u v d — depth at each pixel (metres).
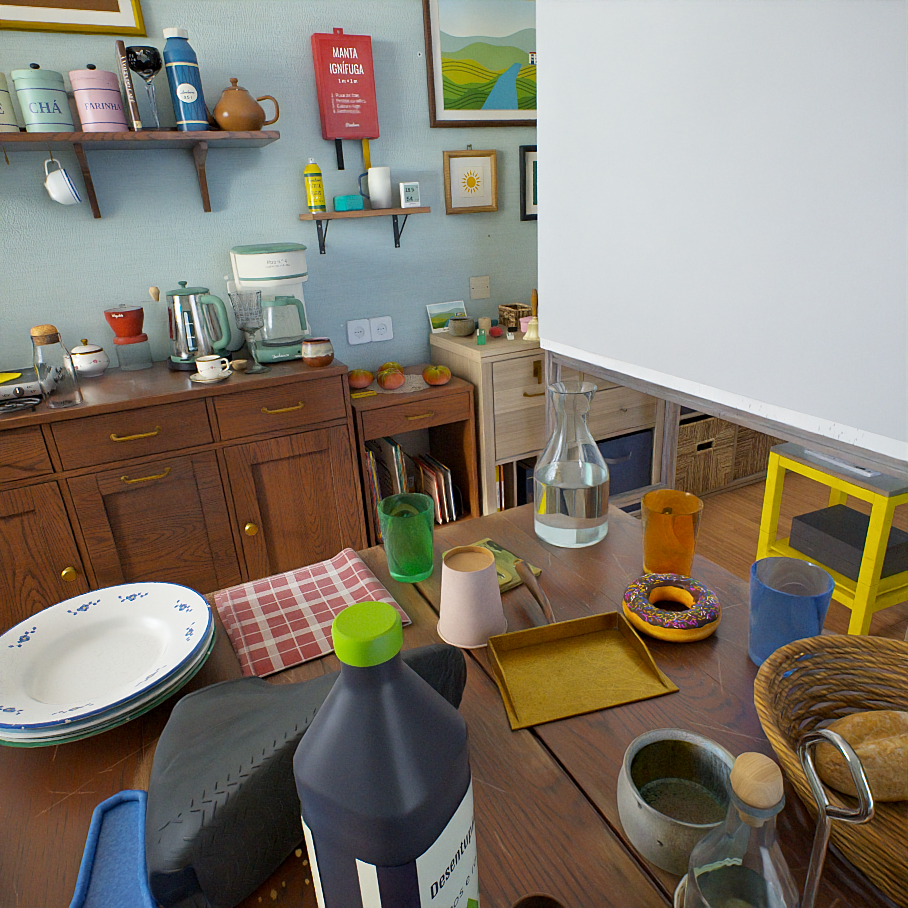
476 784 0.539
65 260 1.801
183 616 0.707
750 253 1.204
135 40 1.723
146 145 1.701
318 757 0.304
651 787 0.514
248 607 0.791
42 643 0.685
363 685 0.297
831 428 1.134
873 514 1.649
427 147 2.144
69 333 1.858
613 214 1.524
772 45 1.086
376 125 2.008
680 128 1.294
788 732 0.571
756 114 1.137
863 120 0.979
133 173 1.809
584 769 0.546
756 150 1.151
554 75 1.619
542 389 2.138
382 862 0.298
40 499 1.548
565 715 0.599
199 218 1.914
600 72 1.469
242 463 1.736
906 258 0.963
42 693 0.635
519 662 0.671
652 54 1.322
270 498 1.809
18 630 0.689
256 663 0.690
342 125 1.964
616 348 1.613
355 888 0.313
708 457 2.593
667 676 0.644
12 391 1.575
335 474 1.865
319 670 0.682
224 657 0.712
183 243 1.915
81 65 1.690
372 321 2.229
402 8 1.983
